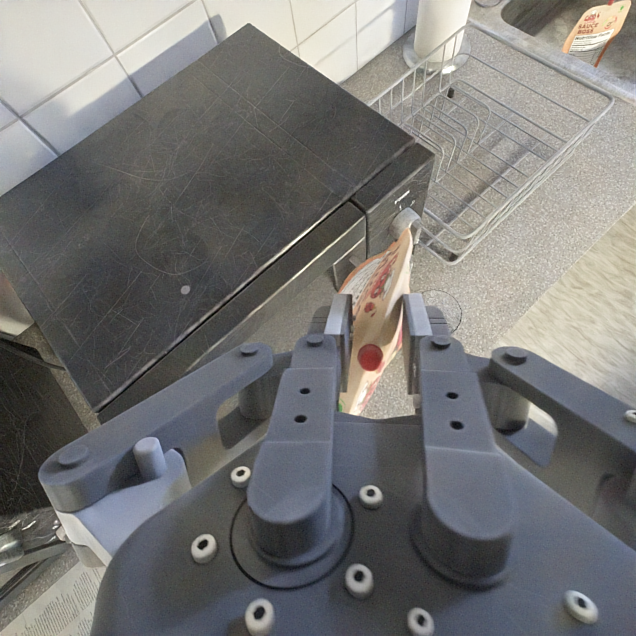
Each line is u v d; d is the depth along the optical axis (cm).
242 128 47.7
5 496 41.0
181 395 9.2
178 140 48.2
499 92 79.4
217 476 7.0
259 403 10.9
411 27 88.4
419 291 66.4
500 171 72.8
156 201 45.2
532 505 6.1
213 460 9.7
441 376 8.5
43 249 44.7
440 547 5.2
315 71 49.6
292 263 40.5
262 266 40.7
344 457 7.3
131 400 37.4
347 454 7.3
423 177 45.2
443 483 5.6
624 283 154.5
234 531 6.0
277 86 49.5
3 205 47.6
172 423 8.4
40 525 45.5
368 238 46.9
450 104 79.8
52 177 48.4
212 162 46.3
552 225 67.8
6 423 48.9
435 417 7.3
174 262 42.0
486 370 10.3
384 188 42.5
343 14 72.9
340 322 12.5
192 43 57.7
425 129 78.2
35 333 72.1
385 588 5.1
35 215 46.5
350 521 6.0
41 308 41.9
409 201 47.4
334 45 76.5
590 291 154.9
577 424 7.9
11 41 44.7
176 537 6.0
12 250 45.1
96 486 7.3
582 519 5.9
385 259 17.1
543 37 105.6
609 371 143.8
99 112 55.5
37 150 53.5
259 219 42.7
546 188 70.5
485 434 6.8
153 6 51.4
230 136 47.4
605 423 7.6
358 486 6.6
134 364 38.4
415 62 83.3
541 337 150.8
